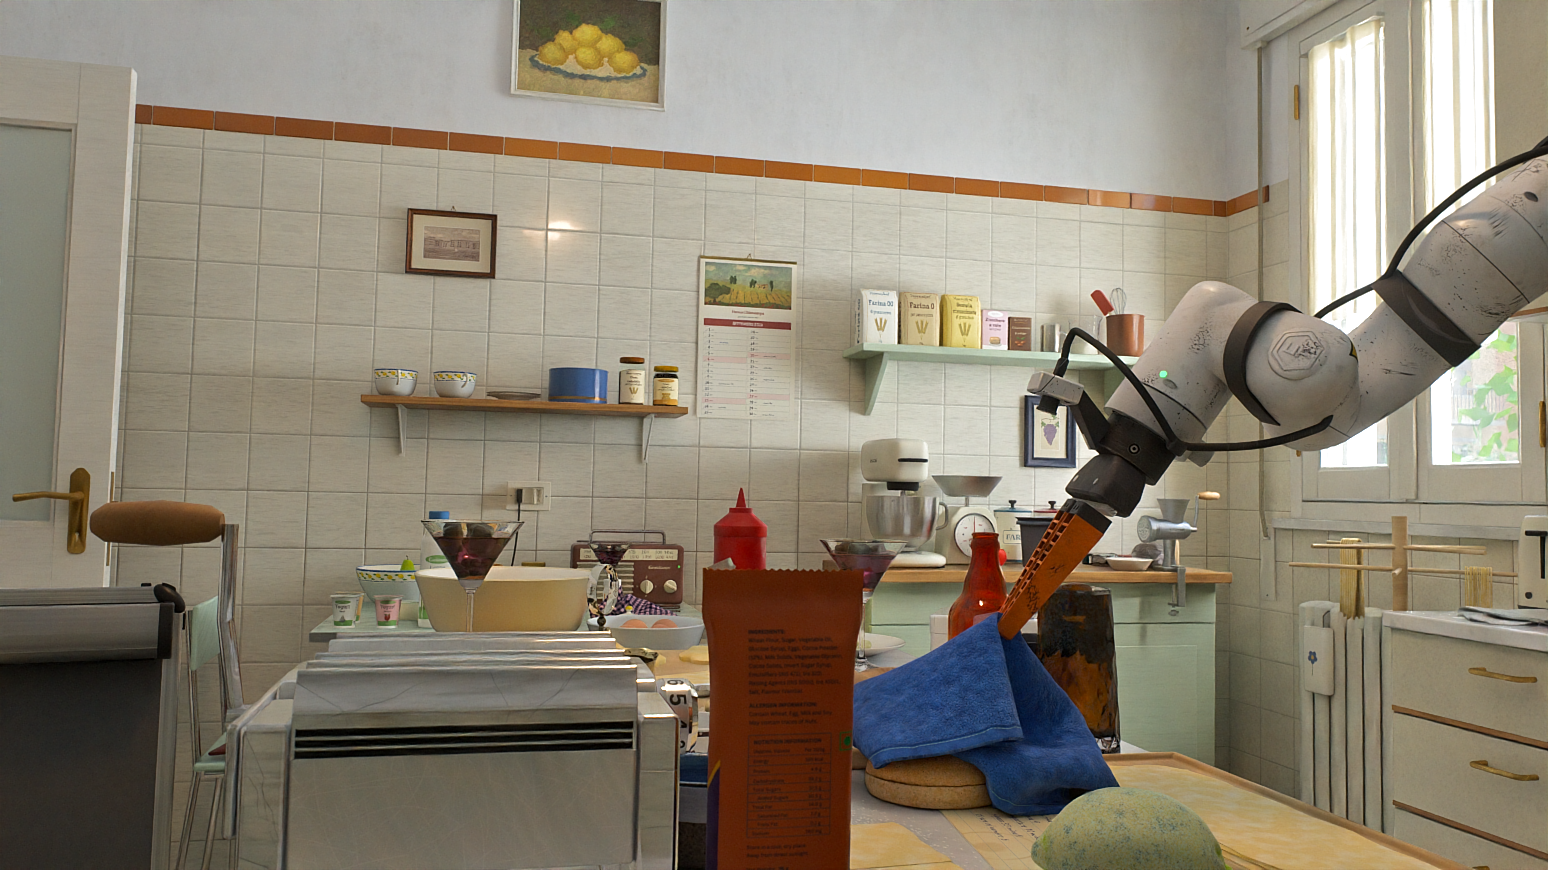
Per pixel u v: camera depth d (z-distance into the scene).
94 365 2.648
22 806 1.026
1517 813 1.918
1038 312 3.548
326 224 3.079
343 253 3.085
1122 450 0.885
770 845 0.516
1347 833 0.772
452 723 0.514
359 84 3.118
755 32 3.385
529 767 0.520
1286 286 3.423
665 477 3.254
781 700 0.518
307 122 3.077
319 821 0.499
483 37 3.201
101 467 2.640
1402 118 2.983
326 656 0.560
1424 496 2.886
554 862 0.521
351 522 3.053
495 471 3.146
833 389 3.382
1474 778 2.004
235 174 3.033
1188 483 3.637
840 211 3.417
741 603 0.528
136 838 1.058
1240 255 3.643
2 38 2.921
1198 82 3.723
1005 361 3.396
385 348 3.097
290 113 3.072
